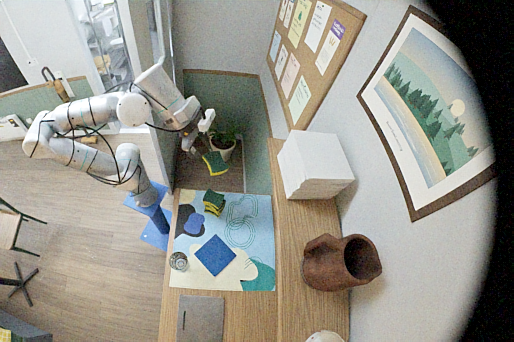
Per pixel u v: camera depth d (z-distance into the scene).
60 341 1.358
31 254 1.600
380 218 0.366
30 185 2.110
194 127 0.595
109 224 1.921
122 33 2.207
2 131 2.134
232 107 1.987
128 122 0.524
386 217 0.346
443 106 0.176
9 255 1.687
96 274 1.691
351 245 0.367
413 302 0.226
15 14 0.857
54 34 1.158
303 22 0.663
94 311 1.533
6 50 1.136
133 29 0.624
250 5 1.036
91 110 0.550
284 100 1.000
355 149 0.469
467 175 0.143
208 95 1.869
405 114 0.275
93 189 2.097
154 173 2.197
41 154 0.544
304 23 0.656
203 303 0.818
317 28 0.564
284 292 0.437
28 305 1.472
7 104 1.798
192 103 0.549
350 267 0.381
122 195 2.070
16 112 1.957
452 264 0.160
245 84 1.707
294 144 0.492
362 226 0.429
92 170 0.698
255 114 1.726
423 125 0.231
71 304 1.539
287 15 0.820
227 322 0.788
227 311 0.810
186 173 2.203
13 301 1.462
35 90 1.692
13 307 1.432
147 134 2.461
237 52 1.418
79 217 1.943
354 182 0.475
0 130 2.108
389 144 0.334
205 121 0.540
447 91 0.158
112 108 0.577
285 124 1.024
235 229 0.984
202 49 1.420
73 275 1.668
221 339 0.745
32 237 1.809
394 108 0.304
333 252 0.335
